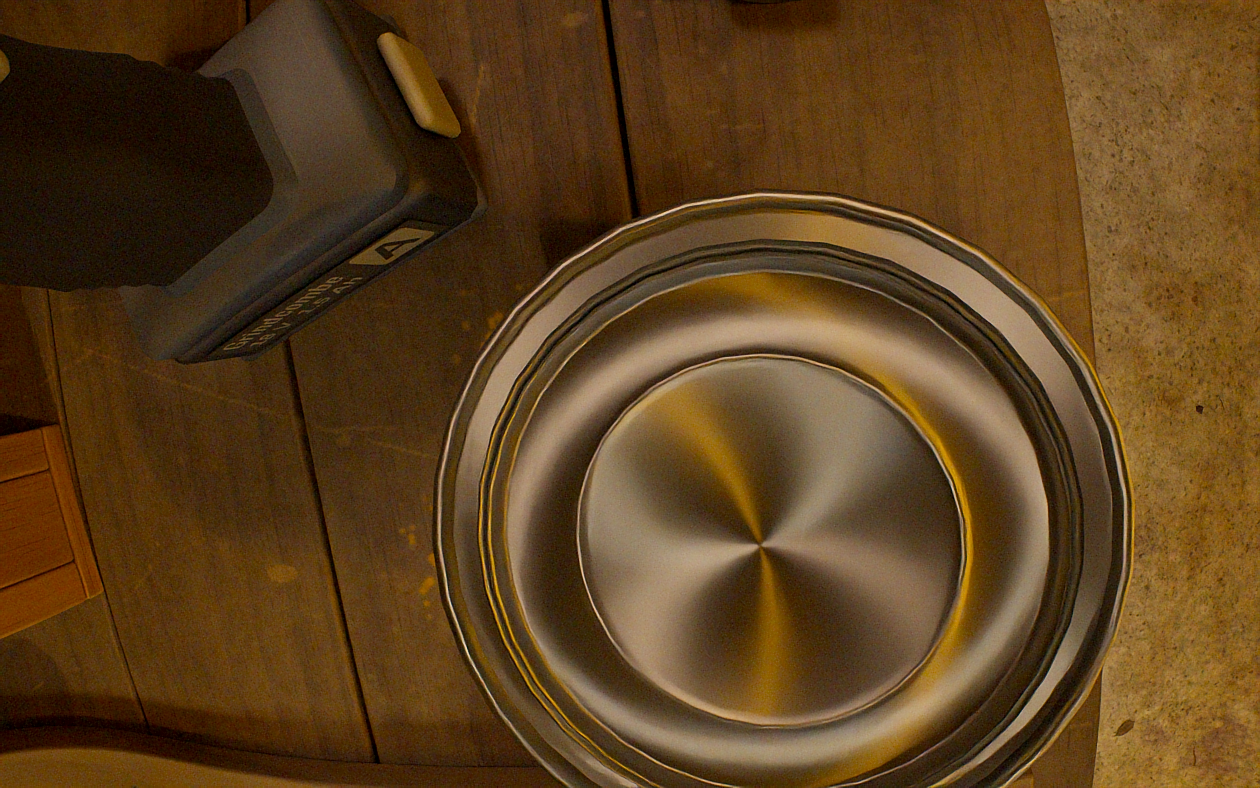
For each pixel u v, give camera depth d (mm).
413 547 277
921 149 224
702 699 145
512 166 249
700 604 142
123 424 297
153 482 297
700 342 135
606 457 141
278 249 206
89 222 150
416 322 263
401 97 218
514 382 140
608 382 139
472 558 148
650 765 148
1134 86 889
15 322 305
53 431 301
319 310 257
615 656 147
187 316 215
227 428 285
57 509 296
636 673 146
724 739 145
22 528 276
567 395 141
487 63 245
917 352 128
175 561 301
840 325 130
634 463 141
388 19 239
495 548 146
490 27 243
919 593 134
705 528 140
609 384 139
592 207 245
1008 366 122
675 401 137
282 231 204
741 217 128
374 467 275
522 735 148
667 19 232
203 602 301
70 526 301
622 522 143
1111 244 929
